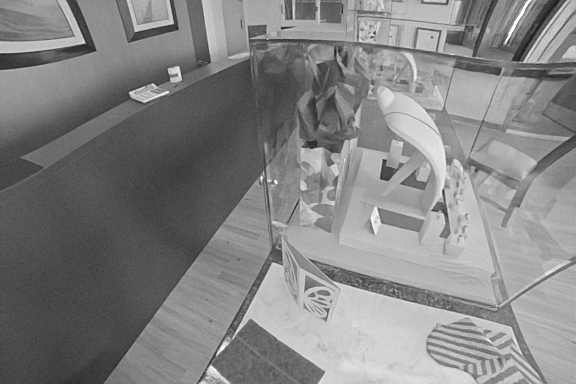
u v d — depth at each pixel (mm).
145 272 1245
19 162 730
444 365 369
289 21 2904
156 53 2626
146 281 1260
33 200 675
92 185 879
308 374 384
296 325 466
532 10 2322
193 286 1523
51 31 1594
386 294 503
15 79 1497
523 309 1213
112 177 964
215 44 3188
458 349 384
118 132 946
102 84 2121
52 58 1646
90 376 965
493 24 2493
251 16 3027
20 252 663
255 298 517
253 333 449
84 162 828
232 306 1414
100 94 2131
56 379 833
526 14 2351
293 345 434
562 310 1201
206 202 1679
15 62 1469
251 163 2194
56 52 1649
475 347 377
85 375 941
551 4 2259
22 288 683
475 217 591
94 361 974
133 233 1129
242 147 1983
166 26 2585
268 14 2935
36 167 690
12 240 640
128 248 1112
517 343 386
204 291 1495
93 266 932
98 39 1948
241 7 2992
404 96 542
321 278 400
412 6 2690
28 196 660
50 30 1588
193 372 1108
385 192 656
